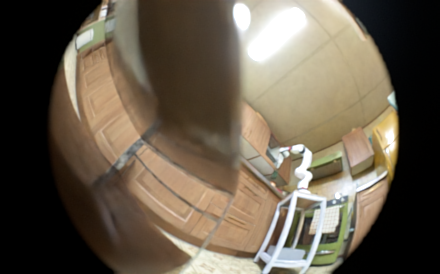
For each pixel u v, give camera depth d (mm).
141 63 126
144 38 89
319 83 1200
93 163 161
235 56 78
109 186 181
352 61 515
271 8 788
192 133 171
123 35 95
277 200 1061
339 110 1172
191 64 93
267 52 1383
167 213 513
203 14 53
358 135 810
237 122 126
